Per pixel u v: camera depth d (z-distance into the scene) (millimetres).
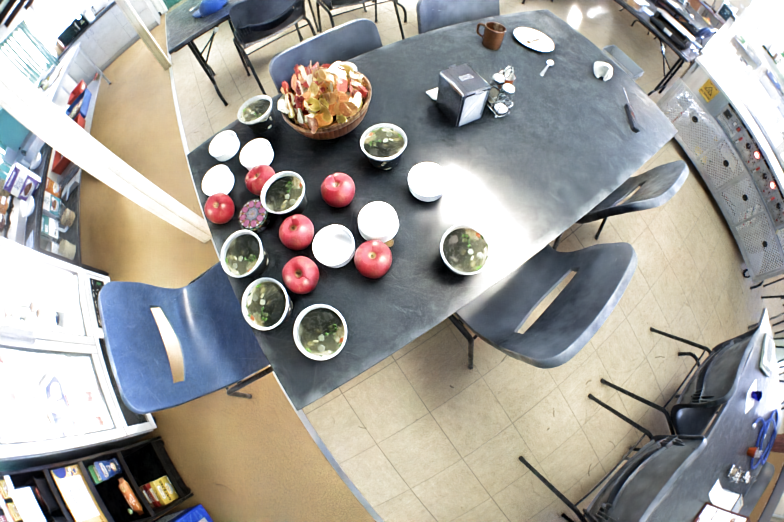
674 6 1380
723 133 1080
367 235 694
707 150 1305
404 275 707
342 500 1207
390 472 1244
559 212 739
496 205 745
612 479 797
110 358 590
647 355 1325
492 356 1366
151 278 1488
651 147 802
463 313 966
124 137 1806
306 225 671
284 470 1244
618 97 858
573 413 1279
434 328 1403
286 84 680
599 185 759
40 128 364
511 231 728
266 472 1238
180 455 1239
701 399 666
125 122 1859
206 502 1172
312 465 1253
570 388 1312
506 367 1351
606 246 737
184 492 1114
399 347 670
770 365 548
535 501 1170
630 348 1341
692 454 480
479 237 658
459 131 800
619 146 797
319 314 627
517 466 1229
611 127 816
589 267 770
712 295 1382
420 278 705
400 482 1230
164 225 1568
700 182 1600
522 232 727
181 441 1262
